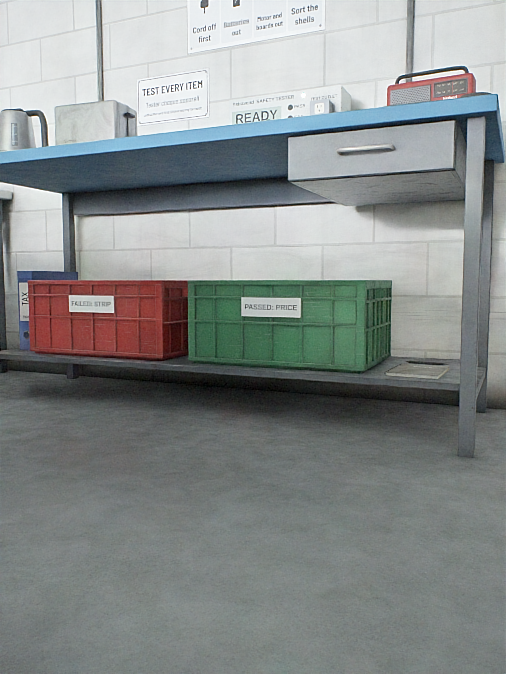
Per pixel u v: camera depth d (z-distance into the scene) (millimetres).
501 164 2072
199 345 2005
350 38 2245
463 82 1640
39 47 2836
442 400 2215
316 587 894
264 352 1911
